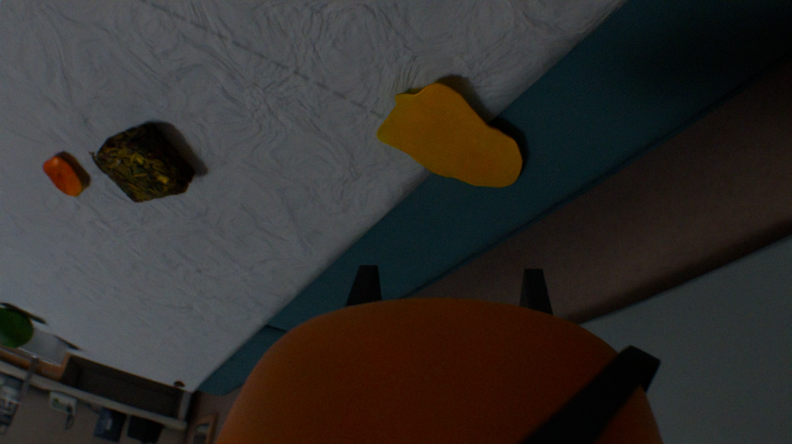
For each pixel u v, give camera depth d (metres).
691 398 0.153
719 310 0.158
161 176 0.212
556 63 0.161
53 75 0.175
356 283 0.092
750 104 0.186
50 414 1.516
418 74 0.171
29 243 0.346
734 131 0.191
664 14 0.136
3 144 0.222
